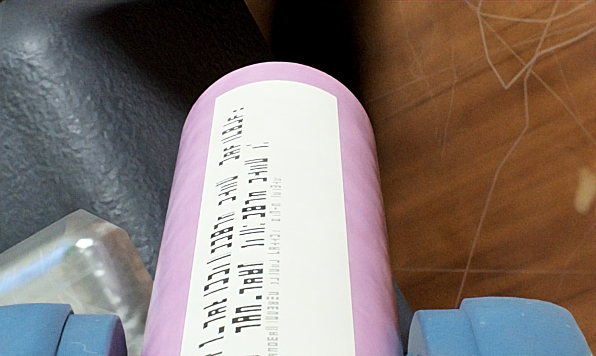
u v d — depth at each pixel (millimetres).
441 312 96
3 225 157
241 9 174
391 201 190
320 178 108
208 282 94
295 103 120
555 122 173
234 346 85
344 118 123
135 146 153
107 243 137
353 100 129
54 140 152
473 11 175
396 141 186
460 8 175
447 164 183
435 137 183
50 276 138
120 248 138
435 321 94
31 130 152
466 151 181
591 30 167
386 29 182
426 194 186
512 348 89
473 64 177
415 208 188
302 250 96
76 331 93
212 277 94
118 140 153
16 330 92
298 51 190
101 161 152
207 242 99
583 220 175
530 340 91
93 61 153
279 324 87
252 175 107
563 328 93
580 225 176
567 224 177
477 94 178
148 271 153
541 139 175
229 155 112
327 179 108
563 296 180
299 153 111
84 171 152
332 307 91
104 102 153
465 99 179
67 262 137
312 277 93
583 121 171
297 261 95
